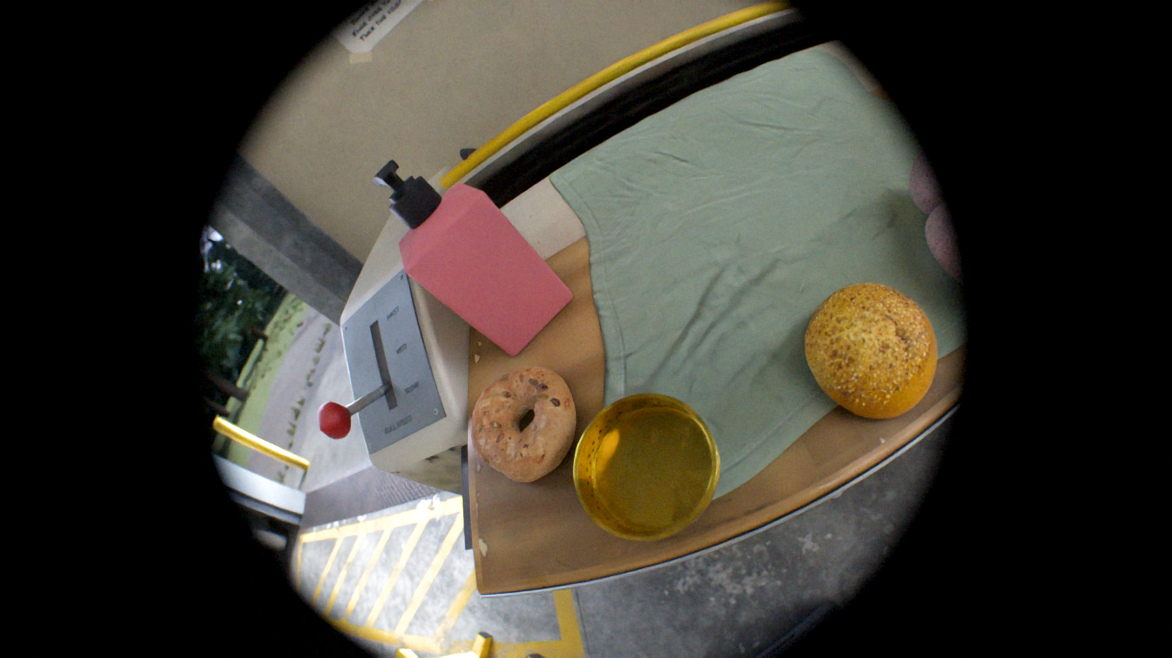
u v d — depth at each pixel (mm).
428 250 210
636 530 160
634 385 219
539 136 413
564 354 267
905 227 163
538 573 175
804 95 269
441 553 1265
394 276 328
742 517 142
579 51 490
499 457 207
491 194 492
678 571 830
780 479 142
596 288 287
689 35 310
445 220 213
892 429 121
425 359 295
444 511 1396
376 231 665
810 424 147
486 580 186
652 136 326
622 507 173
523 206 375
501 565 189
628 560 157
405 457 304
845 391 128
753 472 151
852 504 676
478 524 216
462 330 351
